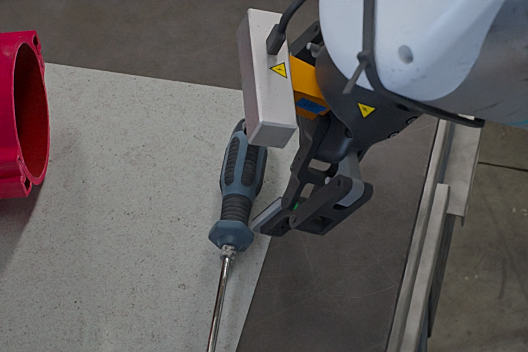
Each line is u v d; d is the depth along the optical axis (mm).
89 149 943
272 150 925
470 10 484
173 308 847
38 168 925
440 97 530
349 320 830
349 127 758
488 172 1967
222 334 831
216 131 942
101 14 1036
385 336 819
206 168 921
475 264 1863
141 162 930
